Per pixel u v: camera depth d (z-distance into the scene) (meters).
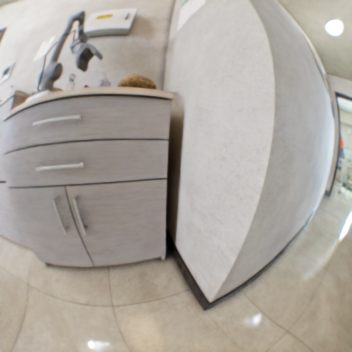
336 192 1.641
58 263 0.373
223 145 0.300
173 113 0.577
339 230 0.592
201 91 0.359
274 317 0.222
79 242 0.408
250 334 0.176
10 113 0.127
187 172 0.483
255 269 0.418
